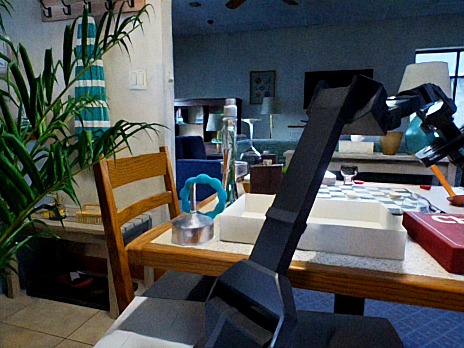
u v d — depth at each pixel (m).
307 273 0.414
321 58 5.217
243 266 0.329
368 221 0.619
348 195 0.834
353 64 5.088
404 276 0.396
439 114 0.597
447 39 4.666
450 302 0.371
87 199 1.934
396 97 0.521
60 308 1.578
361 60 5.045
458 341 1.358
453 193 0.829
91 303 1.575
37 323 1.456
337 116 0.354
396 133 1.942
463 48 4.715
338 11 4.558
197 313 0.543
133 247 0.488
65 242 2.039
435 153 0.641
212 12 4.650
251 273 0.318
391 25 4.851
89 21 1.669
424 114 0.641
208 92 5.882
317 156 0.344
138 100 1.728
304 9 4.512
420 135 1.946
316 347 0.461
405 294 0.384
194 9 4.538
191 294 0.832
